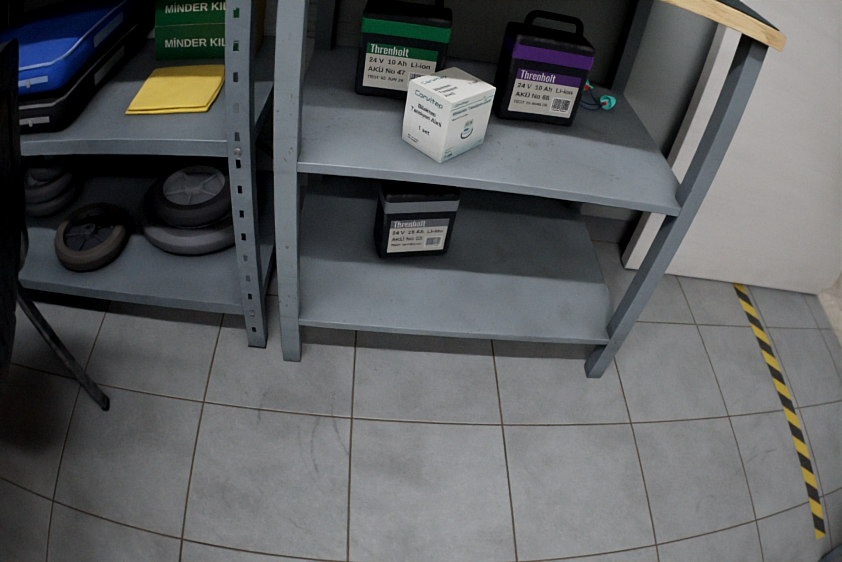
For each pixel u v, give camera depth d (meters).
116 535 0.766
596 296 1.195
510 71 0.896
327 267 1.135
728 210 1.329
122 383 0.998
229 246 1.144
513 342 1.251
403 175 0.810
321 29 1.051
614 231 1.541
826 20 0.882
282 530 0.862
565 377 1.200
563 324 1.122
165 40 0.937
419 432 1.054
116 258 1.063
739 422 1.160
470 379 1.162
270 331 1.167
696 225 1.369
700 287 1.496
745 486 1.027
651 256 0.965
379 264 1.163
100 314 1.105
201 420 0.985
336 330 1.199
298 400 1.060
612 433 1.108
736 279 1.516
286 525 0.871
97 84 0.840
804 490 1.015
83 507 0.781
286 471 0.947
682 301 1.439
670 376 1.241
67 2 0.864
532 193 0.840
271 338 1.155
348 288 1.103
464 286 1.156
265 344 1.129
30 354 0.978
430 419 1.079
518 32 0.856
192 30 0.932
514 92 0.925
